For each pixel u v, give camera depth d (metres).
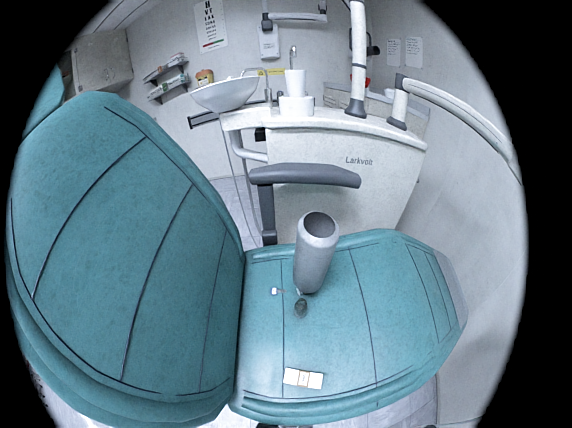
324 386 0.290
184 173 0.298
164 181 0.246
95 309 0.101
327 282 0.443
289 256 0.525
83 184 0.102
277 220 0.662
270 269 0.506
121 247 0.155
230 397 0.270
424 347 0.222
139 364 0.130
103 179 0.133
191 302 0.245
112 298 0.127
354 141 0.404
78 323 0.074
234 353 0.334
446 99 0.124
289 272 0.490
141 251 0.183
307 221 0.315
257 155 0.549
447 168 0.425
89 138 0.100
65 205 0.076
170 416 0.126
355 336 0.331
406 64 0.401
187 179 0.305
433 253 0.439
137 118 0.185
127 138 0.170
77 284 0.085
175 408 0.140
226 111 0.409
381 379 0.243
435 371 0.172
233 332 0.350
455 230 0.429
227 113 0.401
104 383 0.075
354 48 0.251
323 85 1.041
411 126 0.540
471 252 0.310
